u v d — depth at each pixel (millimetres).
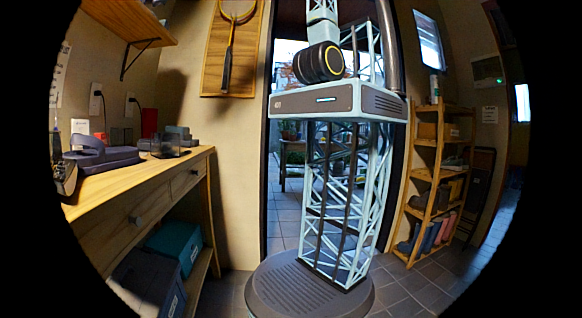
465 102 1167
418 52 1168
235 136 985
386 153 584
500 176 660
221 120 973
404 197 1115
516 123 1240
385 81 512
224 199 975
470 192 922
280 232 1562
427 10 1211
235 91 960
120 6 301
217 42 942
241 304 657
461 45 1115
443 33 1239
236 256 981
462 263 589
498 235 468
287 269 710
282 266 734
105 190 179
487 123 894
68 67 205
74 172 135
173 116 932
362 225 538
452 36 1209
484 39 781
